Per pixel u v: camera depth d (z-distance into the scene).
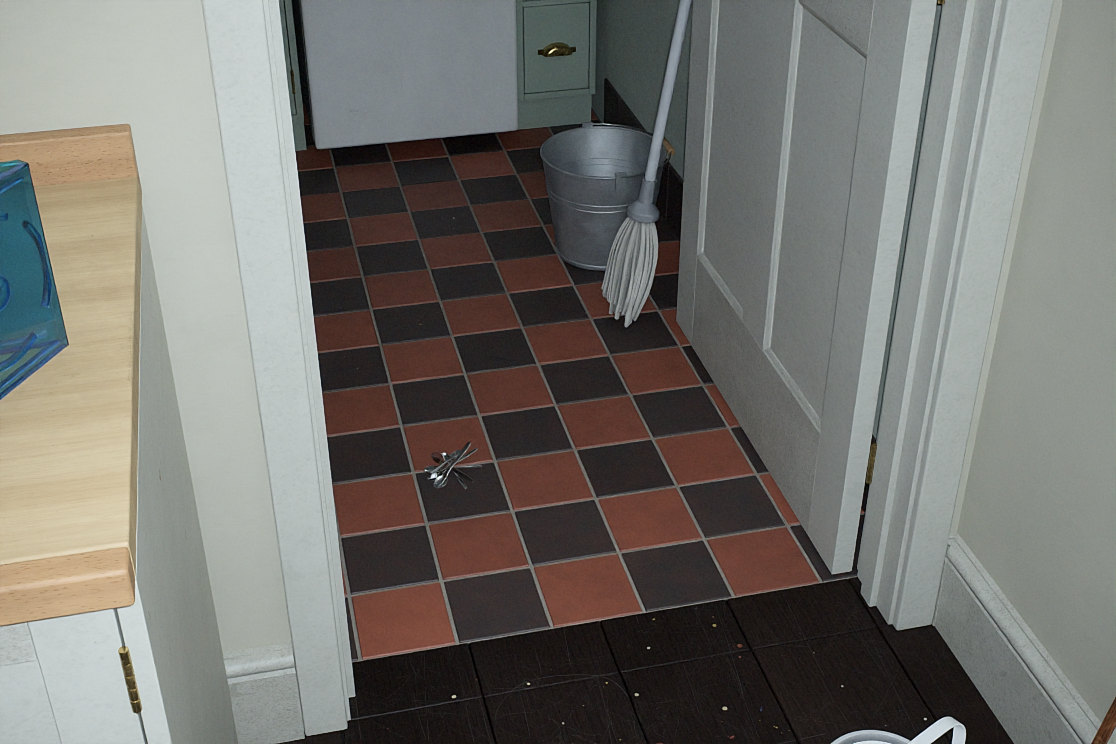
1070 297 1.753
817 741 2.010
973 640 2.088
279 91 1.563
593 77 3.800
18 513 1.014
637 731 2.025
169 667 1.155
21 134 1.467
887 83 1.874
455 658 2.150
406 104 3.644
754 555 2.354
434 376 2.819
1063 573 1.853
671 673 2.123
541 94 3.790
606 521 2.434
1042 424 1.856
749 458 2.586
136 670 1.049
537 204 3.479
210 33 1.448
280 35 1.530
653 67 3.366
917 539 2.099
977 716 2.050
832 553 2.284
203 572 1.713
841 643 2.178
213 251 1.598
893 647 2.170
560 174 3.062
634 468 2.559
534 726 2.033
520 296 3.092
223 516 1.797
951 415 1.981
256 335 1.648
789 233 2.312
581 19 3.703
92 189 1.470
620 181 3.025
